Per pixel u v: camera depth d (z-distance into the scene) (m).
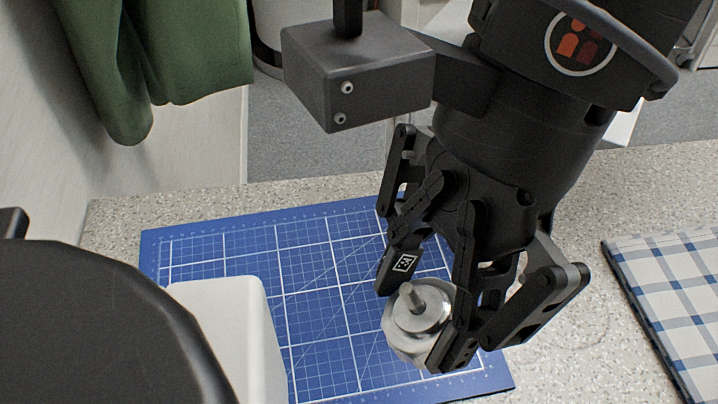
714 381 0.412
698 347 0.431
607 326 0.459
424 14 1.869
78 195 0.537
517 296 0.242
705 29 2.120
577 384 0.426
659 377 0.428
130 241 0.523
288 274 0.493
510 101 0.217
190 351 0.106
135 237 0.526
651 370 0.432
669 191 0.562
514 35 0.182
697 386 0.410
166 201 0.557
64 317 0.109
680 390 0.419
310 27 0.195
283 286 0.485
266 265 0.500
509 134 0.222
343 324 0.460
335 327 0.458
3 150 0.408
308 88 0.185
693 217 0.539
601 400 0.417
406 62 0.179
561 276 0.226
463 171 0.271
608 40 0.170
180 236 0.523
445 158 0.282
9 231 0.134
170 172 0.903
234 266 0.499
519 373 0.433
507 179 0.230
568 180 0.237
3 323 0.108
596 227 0.531
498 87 0.218
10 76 0.427
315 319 0.463
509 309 0.246
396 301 0.325
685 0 0.164
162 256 0.507
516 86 0.214
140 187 0.737
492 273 0.274
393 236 0.319
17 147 0.429
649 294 0.465
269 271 0.495
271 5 1.999
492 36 0.189
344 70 0.171
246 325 0.139
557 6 0.152
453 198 0.277
